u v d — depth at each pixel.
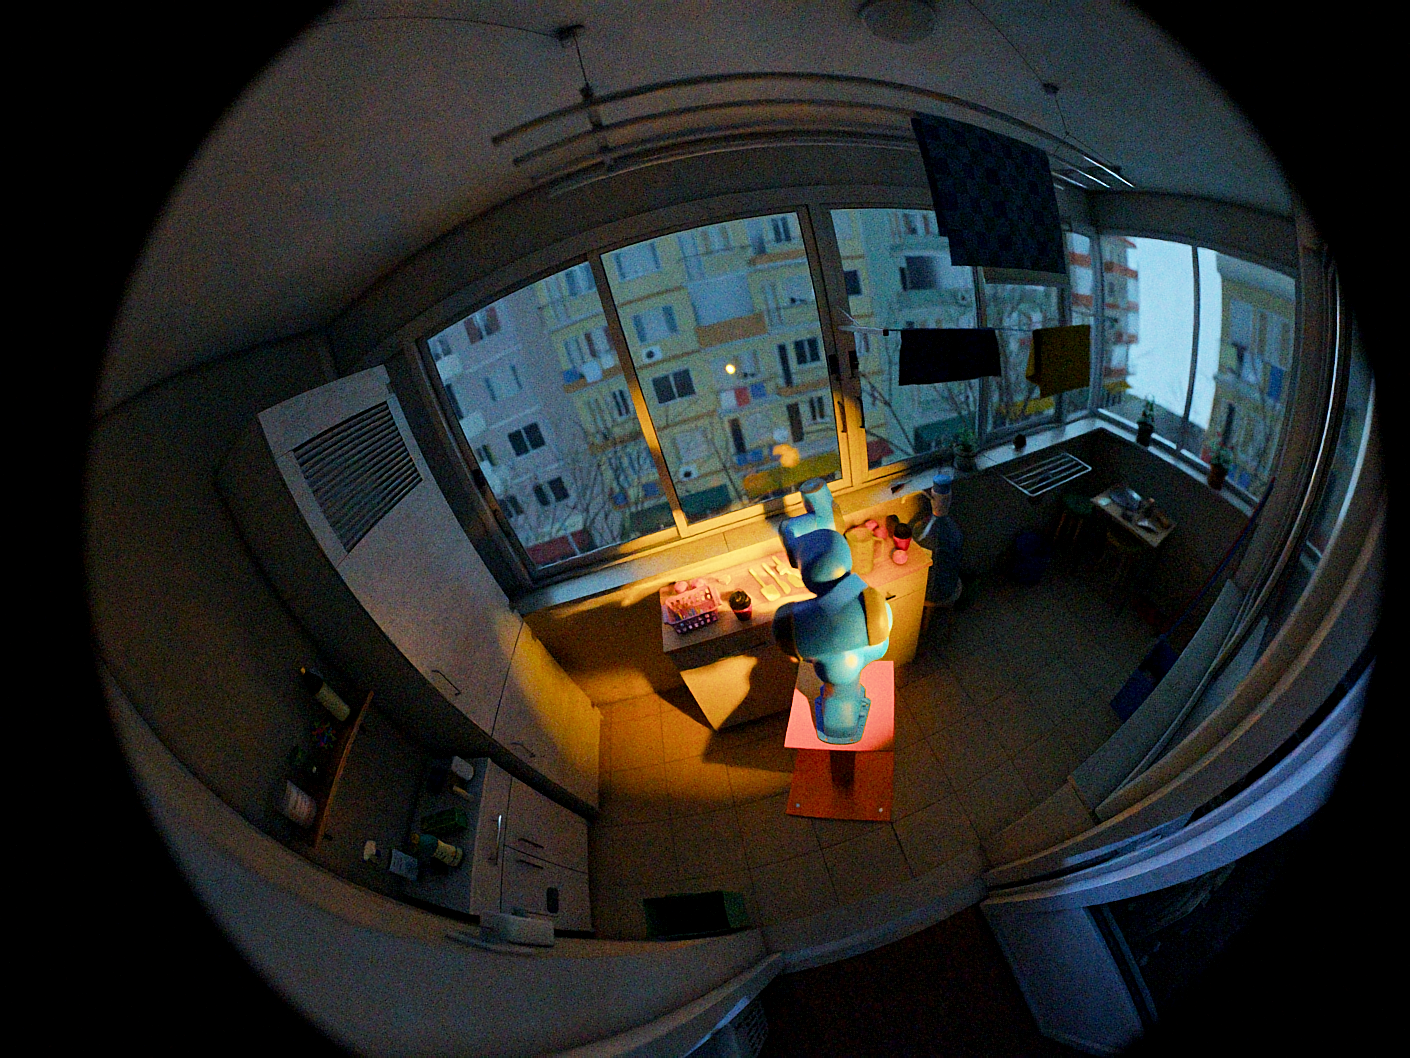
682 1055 0.143
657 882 1.194
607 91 0.478
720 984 0.448
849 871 1.099
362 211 0.418
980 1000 0.363
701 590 1.577
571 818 1.331
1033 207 0.477
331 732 0.580
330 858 0.337
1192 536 1.138
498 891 0.687
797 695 1.184
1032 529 2.158
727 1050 0.292
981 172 0.439
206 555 0.297
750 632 1.460
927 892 0.903
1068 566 2.029
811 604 0.642
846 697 1.000
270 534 0.503
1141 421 1.366
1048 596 1.914
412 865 0.575
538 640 1.649
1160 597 1.449
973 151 0.411
